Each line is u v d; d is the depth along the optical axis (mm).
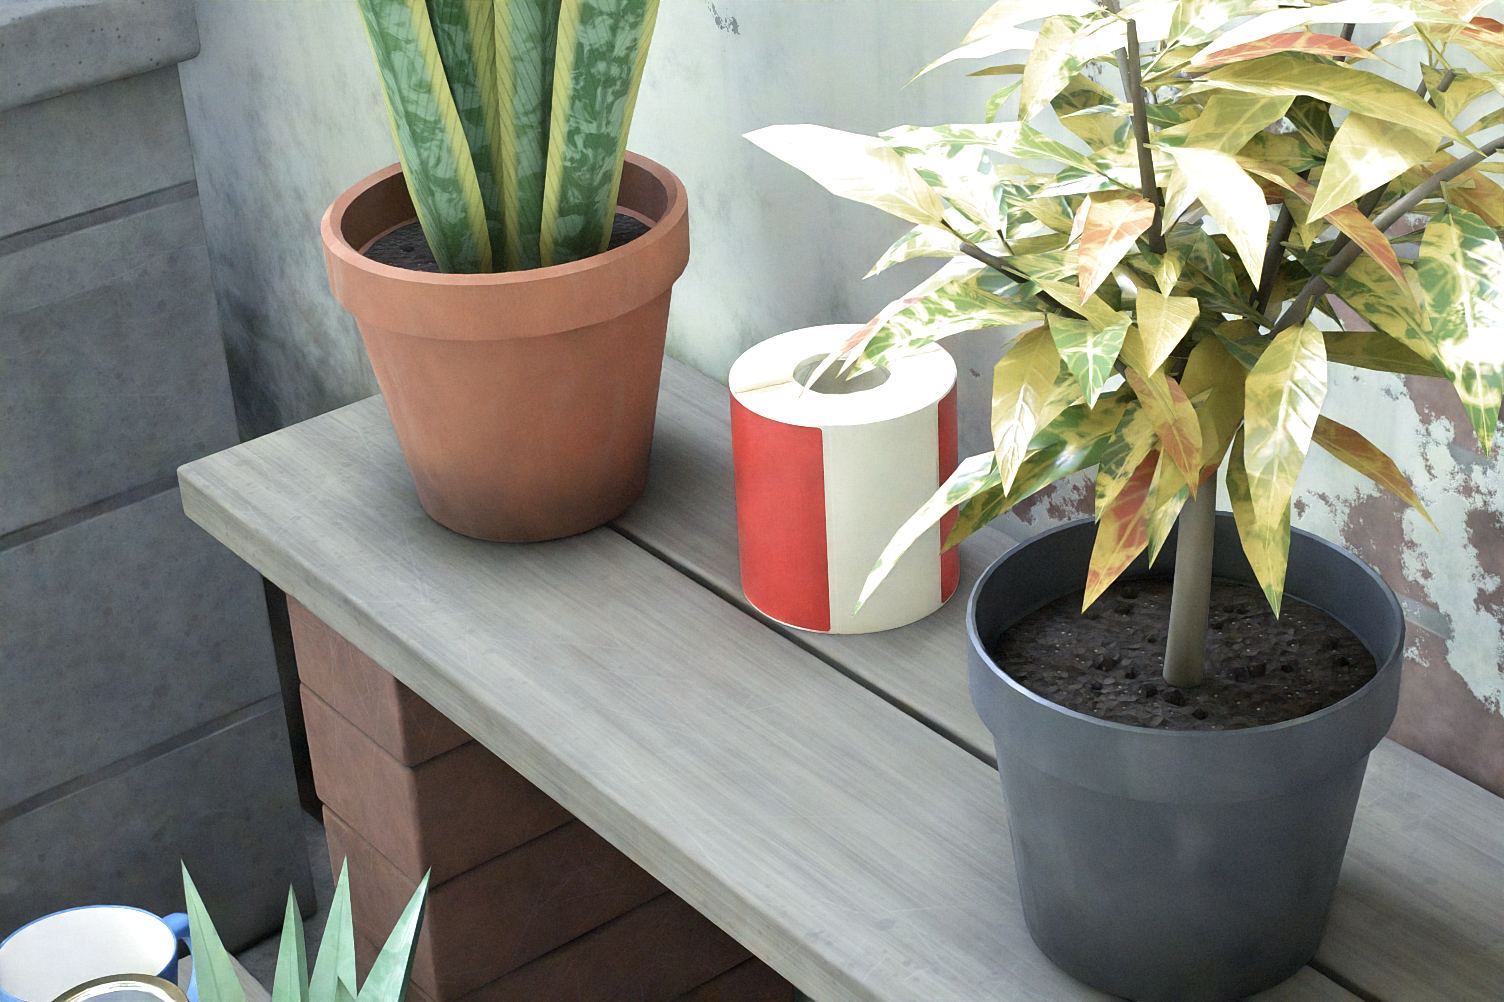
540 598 1193
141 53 1628
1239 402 811
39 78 1592
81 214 1665
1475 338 691
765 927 990
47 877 1833
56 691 1782
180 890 1910
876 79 1199
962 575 1190
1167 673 911
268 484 1303
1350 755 864
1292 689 905
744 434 1131
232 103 1770
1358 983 932
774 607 1160
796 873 1004
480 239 1166
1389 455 1022
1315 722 845
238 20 1718
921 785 1050
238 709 1884
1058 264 791
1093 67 1081
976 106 1149
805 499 1121
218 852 1919
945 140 774
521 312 1144
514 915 1337
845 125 1230
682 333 1410
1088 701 905
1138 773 851
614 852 1366
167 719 1848
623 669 1137
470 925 1320
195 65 1797
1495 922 955
